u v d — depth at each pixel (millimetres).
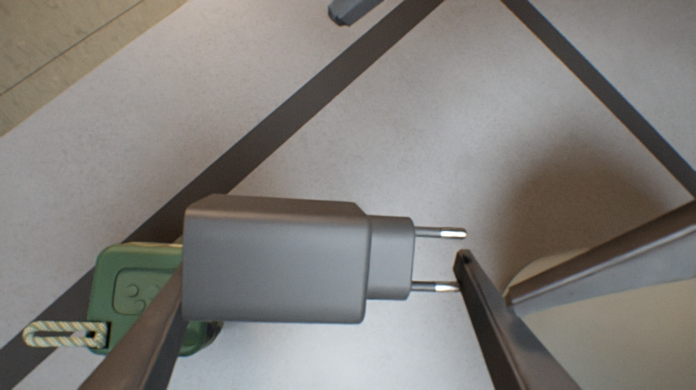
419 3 466
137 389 85
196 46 406
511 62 475
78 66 1069
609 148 479
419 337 392
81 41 1083
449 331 399
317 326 376
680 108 513
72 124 369
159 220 368
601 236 453
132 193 368
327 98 422
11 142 356
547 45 490
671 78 520
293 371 365
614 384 231
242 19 421
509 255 427
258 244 102
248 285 103
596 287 88
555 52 490
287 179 398
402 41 452
